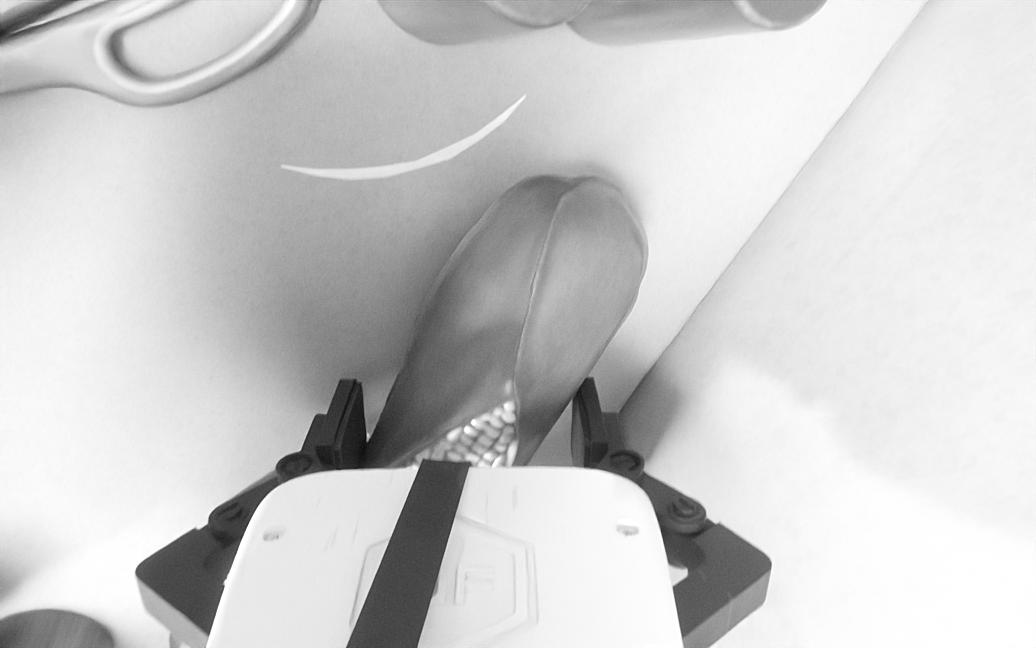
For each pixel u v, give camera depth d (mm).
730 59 275
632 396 329
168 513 277
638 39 228
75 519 267
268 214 247
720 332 304
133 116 225
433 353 239
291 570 164
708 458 278
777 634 224
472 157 260
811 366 260
